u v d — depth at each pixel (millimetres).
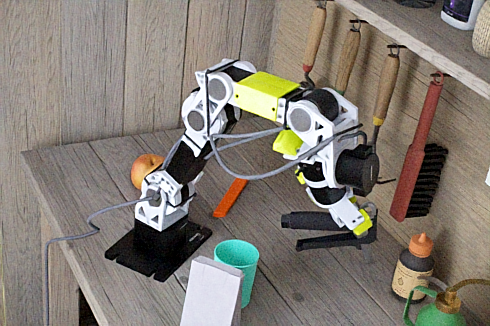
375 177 1168
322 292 1421
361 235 1321
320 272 1470
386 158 1578
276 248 1520
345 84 1537
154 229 1422
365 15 1248
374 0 1279
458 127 1381
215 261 1223
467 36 1181
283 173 1759
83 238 1483
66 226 1509
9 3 1591
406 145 1516
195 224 1543
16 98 1702
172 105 1896
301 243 1379
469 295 1421
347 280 1458
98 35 1715
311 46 1610
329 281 1450
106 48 1740
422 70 1442
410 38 1160
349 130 1138
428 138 1456
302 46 1793
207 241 1515
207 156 1334
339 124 1159
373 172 1159
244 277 1318
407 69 1479
